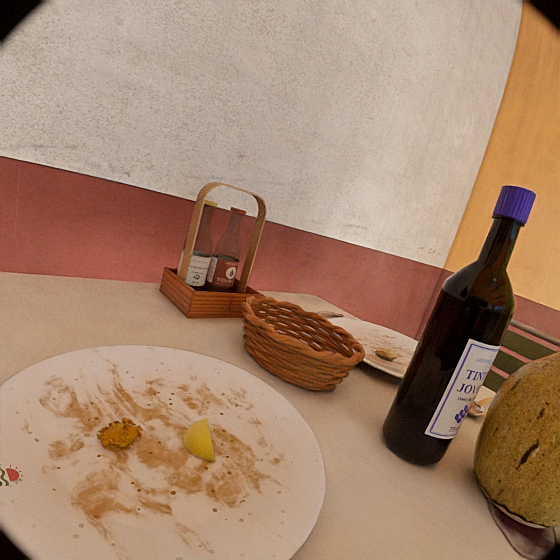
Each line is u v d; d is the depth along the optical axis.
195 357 0.371
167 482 0.218
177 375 0.340
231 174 0.753
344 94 0.871
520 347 0.970
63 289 0.488
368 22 0.828
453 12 1.029
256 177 0.797
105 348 0.328
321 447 0.320
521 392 0.288
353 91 0.886
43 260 0.574
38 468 0.184
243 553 0.172
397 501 0.273
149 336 0.434
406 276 1.445
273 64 0.714
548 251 1.312
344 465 0.303
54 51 0.463
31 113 0.480
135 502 0.194
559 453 0.241
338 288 1.165
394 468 0.317
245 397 0.335
